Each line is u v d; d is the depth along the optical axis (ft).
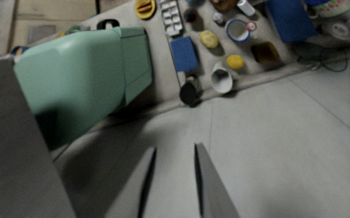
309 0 1.371
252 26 1.191
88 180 0.925
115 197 0.744
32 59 0.992
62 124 0.809
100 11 5.668
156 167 0.835
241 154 0.726
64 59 0.934
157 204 0.640
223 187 0.173
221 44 1.637
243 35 1.503
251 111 1.007
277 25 1.375
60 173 1.096
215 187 0.173
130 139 1.202
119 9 2.167
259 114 0.951
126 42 1.457
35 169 0.469
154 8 1.944
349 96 0.834
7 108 0.465
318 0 1.289
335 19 1.424
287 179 0.560
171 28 1.842
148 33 1.921
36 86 0.915
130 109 1.691
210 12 1.781
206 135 0.938
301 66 1.276
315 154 0.609
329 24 1.239
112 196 0.756
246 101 1.139
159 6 1.885
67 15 4.207
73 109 0.846
